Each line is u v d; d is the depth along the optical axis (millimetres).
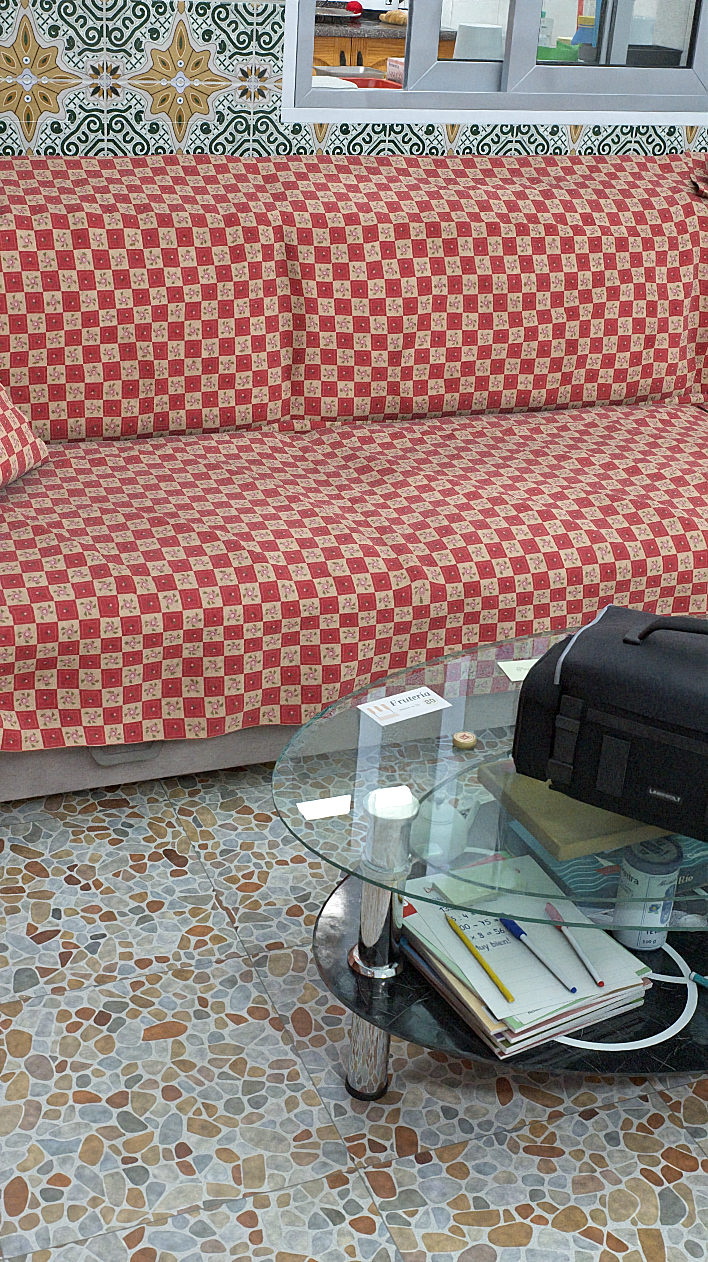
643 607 2512
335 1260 1650
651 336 3015
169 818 2397
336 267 2759
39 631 2133
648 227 2993
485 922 1814
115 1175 1738
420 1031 1700
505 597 2397
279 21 2818
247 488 2517
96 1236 1659
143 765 2321
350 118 2951
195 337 2671
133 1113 1826
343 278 2764
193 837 2354
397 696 1907
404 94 2971
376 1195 1735
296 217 2746
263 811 2431
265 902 2216
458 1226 1703
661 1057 1687
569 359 2955
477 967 1737
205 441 2700
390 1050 1952
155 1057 1914
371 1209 1717
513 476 2643
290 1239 1672
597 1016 1728
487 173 2977
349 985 1764
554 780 1723
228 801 2451
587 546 2467
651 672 1620
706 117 3238
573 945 1775
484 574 2387
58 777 2275
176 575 2241
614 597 2476
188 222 2656
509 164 3011
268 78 2857
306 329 2765
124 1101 1843
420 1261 1656
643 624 1723
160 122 2819
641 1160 1809
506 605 2399
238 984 2049
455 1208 1725
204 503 2443
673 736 1612
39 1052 1909
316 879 2275
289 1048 1944
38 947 2093
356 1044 1840
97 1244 1650
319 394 2802
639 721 1631
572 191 2980
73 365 2596
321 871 2294
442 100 3005
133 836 2346
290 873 2285
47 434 2627
